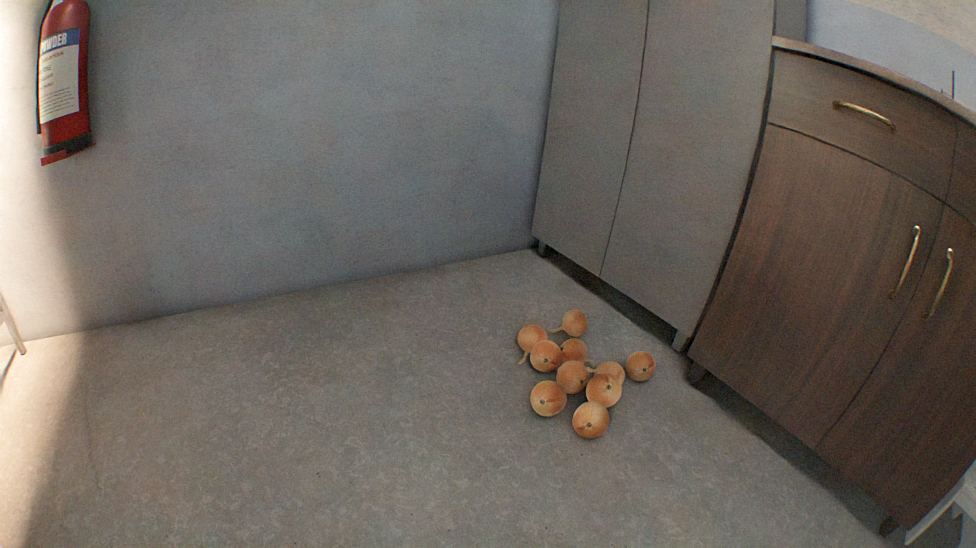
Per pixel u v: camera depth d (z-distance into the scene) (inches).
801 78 17.29
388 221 44.28
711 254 30.86
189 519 14.96
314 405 27.04
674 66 29.82
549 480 22.89
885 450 12.04
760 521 16.94
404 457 23.92
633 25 32.36
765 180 22.40
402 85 37.49
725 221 28.98
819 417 18.72
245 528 16.04
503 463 24.18
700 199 31.01
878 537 9.47
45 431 13.68
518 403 29.81
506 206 52.72
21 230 17.72
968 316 6.45
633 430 27.11
